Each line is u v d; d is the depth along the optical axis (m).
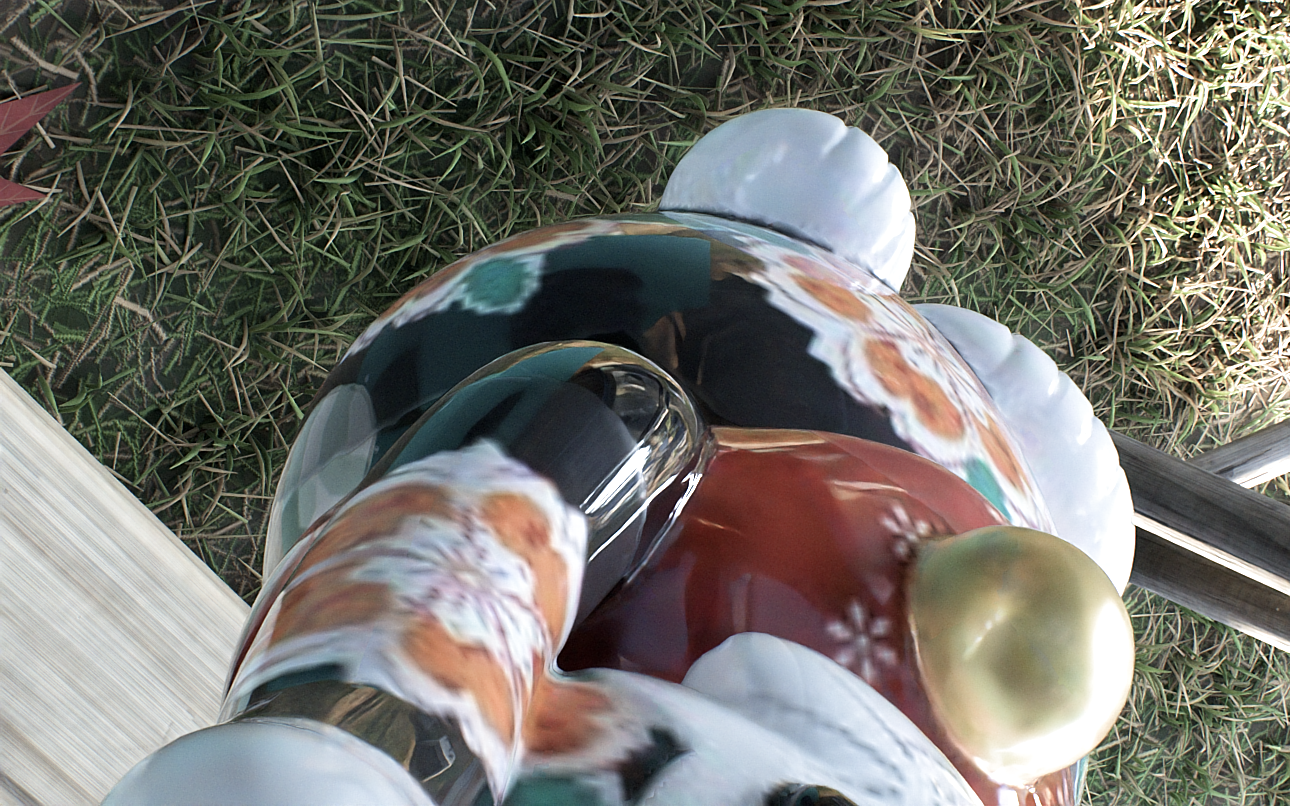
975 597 0.159
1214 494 1.201
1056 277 1.459
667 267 0.179
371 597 0.134
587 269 0.178
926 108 1.385
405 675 0.129
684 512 0.158
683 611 0.156
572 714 0.139
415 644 0.131
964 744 0.160
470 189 1.263
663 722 0.139
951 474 0.173
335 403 0.181
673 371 0.171
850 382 0.175
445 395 0.154
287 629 0.134
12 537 0.342
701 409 0.169
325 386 0.184
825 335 0.178
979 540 0.162
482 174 1.272
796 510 0.161
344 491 0.174
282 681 0.129
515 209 1.277
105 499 0.347
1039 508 0.186
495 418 0.149
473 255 0.186
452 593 0.136
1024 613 0.158
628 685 0.142
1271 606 1.438
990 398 0.194
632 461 0.152
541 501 0.146
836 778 0.143
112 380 1.218
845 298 0.183
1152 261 1.485
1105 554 0.205
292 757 0.115
